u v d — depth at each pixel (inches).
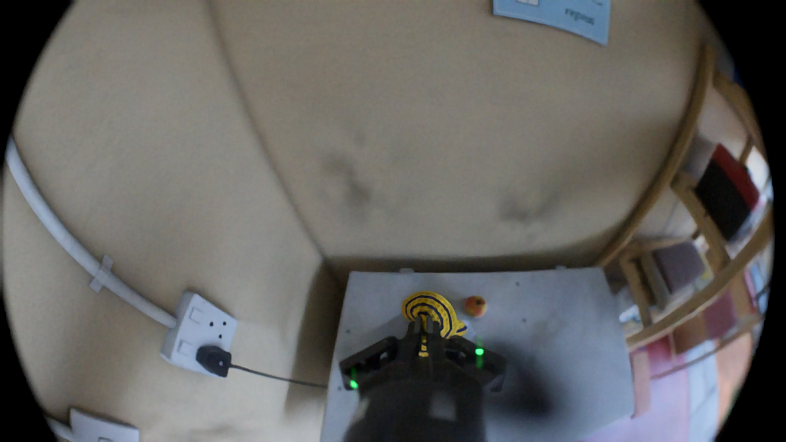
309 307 27.77
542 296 21.74
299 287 25.56
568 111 12.46
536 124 14.10
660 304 13.46
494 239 25.50
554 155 15.77
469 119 15.00
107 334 4.43
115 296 5.46
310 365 26.40
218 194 13.58
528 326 19.95
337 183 21.33
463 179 19.45
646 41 4.79
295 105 15.22
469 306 20.84
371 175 20.25
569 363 16.13
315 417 25.26
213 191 13.07
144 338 6.74
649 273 16.32
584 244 24.26
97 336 3.78
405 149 17.80
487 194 20.40
